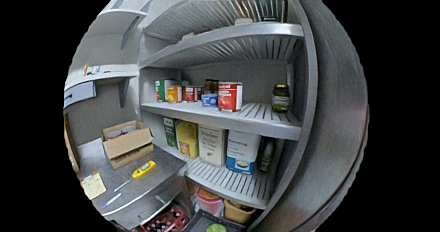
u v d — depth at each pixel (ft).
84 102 0.923
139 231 0.875
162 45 2.493
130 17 0.906
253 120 1.020
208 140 2.088
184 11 1.380
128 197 0.659
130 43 1.645
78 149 0.629
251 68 2.216
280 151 2.261
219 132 1.939
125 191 0.720
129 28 1.137
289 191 0.901
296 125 0.839
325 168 0.396
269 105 1.985
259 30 0.770
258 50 1.445
